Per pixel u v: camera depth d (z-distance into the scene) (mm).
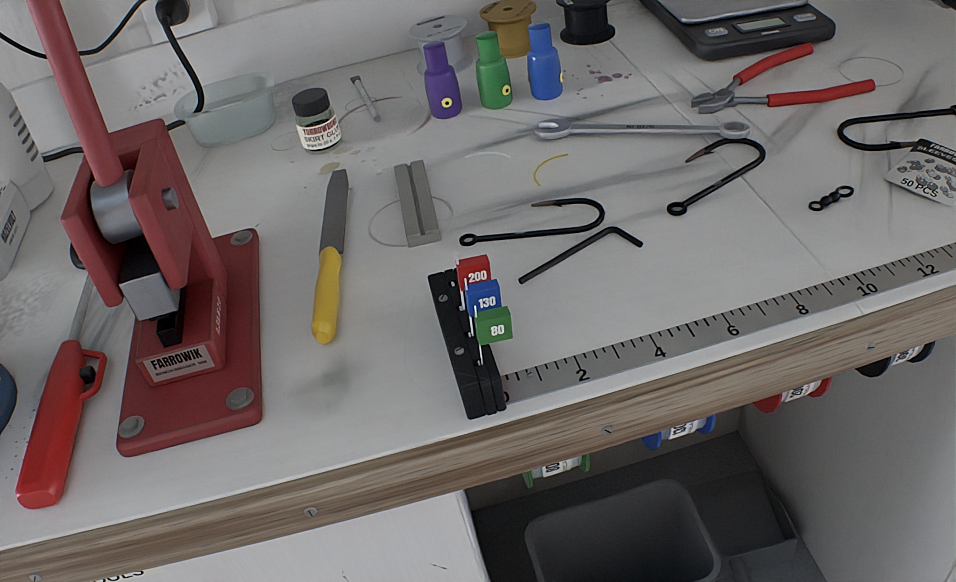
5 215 714
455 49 855
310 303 595
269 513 466
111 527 457
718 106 716
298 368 542
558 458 495
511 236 615
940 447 867
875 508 1057
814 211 590
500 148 725
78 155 869
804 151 654
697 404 495
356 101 847
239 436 502
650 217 613
